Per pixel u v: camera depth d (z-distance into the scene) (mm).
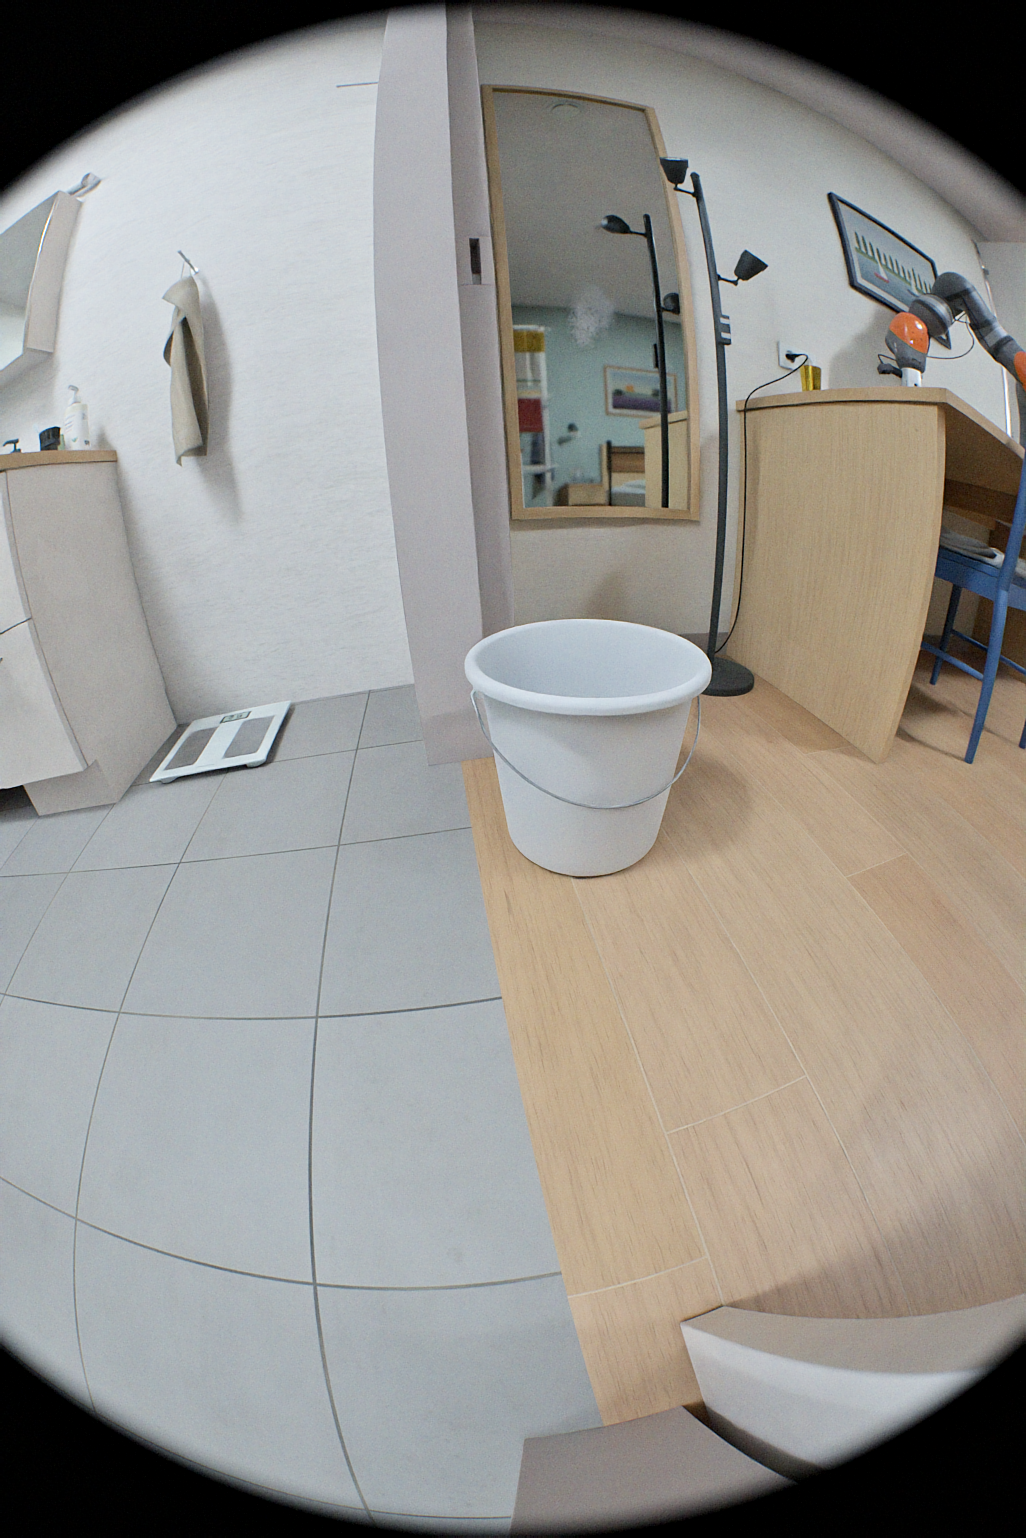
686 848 660
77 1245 146
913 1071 315
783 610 1026
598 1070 401
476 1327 188
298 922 577
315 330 705
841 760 822
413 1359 155
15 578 490
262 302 624
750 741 900
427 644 764
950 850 572
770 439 871
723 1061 389
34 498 491
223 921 573
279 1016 455
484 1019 459
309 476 906
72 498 611
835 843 631
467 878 640
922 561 580
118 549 824
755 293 729
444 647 772
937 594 1331
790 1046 386
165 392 685
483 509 709
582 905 588
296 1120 352
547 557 1115
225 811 794
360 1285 216
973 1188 167
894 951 451
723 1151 309
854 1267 165
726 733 931
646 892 597
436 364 523
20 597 512
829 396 628
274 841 719
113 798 829
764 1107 337
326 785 850
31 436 587
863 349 804
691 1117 345
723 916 549
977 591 657
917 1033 350
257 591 1024
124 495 795
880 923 492
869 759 818
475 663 548
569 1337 176
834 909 528
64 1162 228
